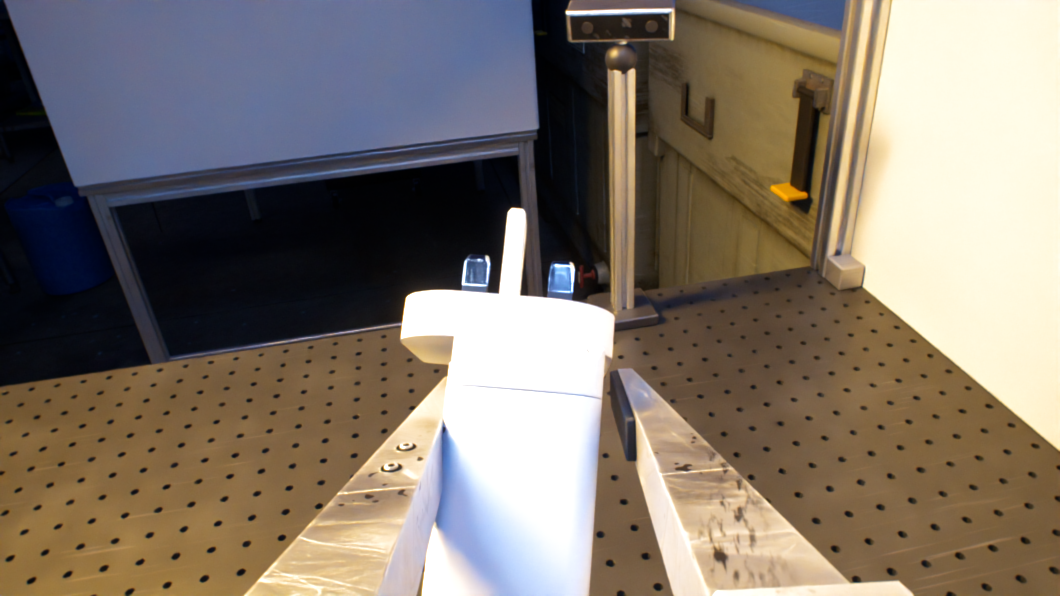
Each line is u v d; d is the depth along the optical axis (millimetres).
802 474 539
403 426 142
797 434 578
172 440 620
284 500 550
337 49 1627
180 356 1964
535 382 143
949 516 495
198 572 494
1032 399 560
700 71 1320
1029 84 520
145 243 3197
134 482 576
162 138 1646
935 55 612
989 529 483
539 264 2009
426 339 159
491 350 147
